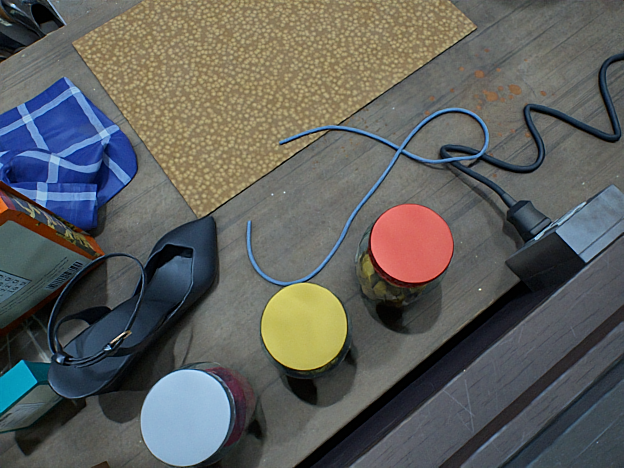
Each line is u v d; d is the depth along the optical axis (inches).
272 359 18.87
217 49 23.20
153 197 21.07
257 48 23.17
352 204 20.75
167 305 18.30
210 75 22.77
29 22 54.10
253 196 20.97
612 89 22.16
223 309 19.51
